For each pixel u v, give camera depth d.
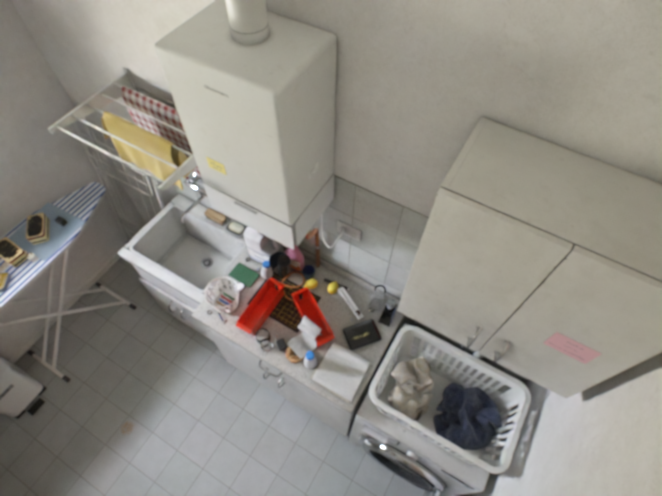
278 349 1.975
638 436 0.988
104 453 2.538
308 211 1.536
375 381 1.695
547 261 0.948
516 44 0.933
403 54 1.095
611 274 0.880
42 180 2.430
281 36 1.125
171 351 2.882
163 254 2.575
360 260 2.007
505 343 1.288
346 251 2.013
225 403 2.706
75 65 2.039
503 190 0.968
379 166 1.461
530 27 0.893
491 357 1.417
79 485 2.445
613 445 1.069
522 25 0.898
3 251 2.189
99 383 2.759
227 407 2.694
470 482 1.739
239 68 1.048
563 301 1.020
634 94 0.885
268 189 1.351
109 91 1.791
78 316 3.006
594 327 1.032
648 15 0.775
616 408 1.142
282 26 1.150
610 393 1.212
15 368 2.562
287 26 1.150
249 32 1.074
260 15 1.055
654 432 0.939
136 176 2.714
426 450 1.801
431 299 1.337
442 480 2.033
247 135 1.187
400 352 1.959
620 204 0.952
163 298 2.594
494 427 1.854
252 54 1.080
